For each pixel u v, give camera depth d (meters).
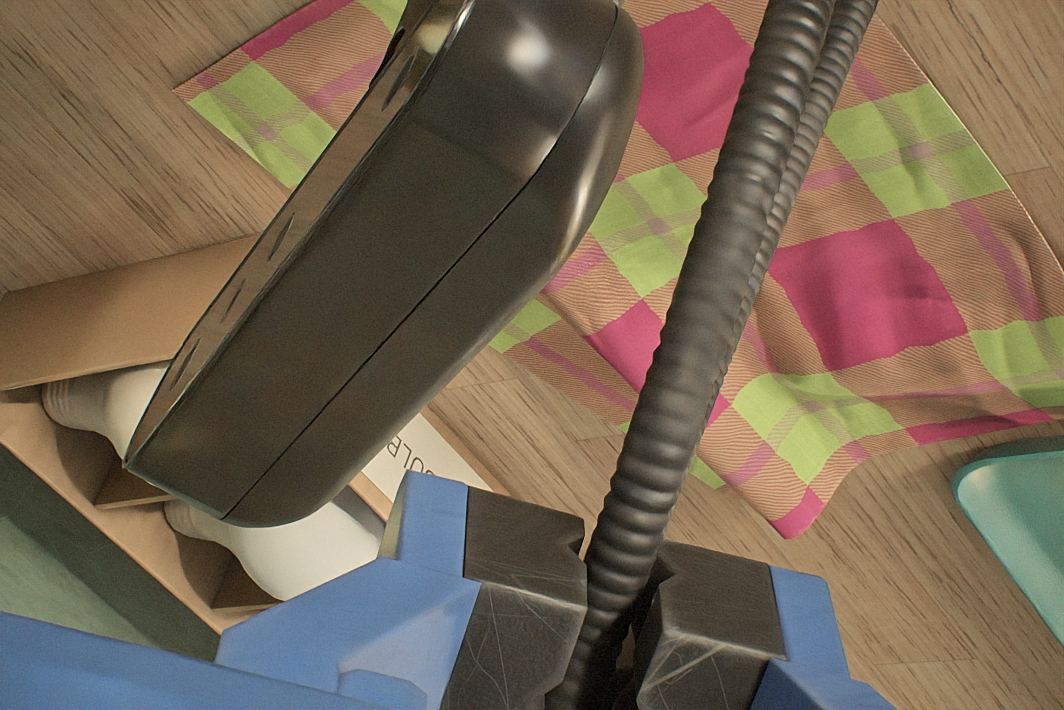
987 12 0.556
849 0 0.277
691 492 0.771
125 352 0.720
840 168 0.616
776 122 0.169
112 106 0.690
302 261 0.332
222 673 0.125
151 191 0.720
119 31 0.660
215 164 0.699
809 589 0.173
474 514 0.168
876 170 0.612
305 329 0.346
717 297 0.165
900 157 0.605
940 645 0.804
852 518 0.755
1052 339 0.636
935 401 0.681
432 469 0.770
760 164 0.168
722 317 0.166
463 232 0.314
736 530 0.782
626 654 0.176
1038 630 0.778
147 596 0.934
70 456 0.806
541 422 0.763
